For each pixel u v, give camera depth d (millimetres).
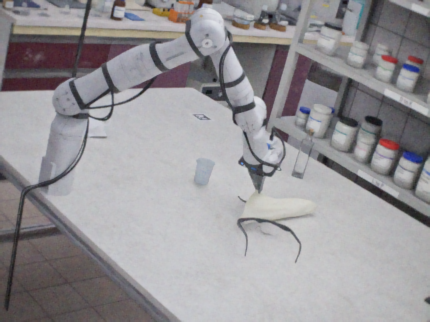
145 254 1984
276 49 4903
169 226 2165
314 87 3907
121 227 2087
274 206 2421
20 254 3364
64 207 2108
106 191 2270
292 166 2863
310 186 2722
